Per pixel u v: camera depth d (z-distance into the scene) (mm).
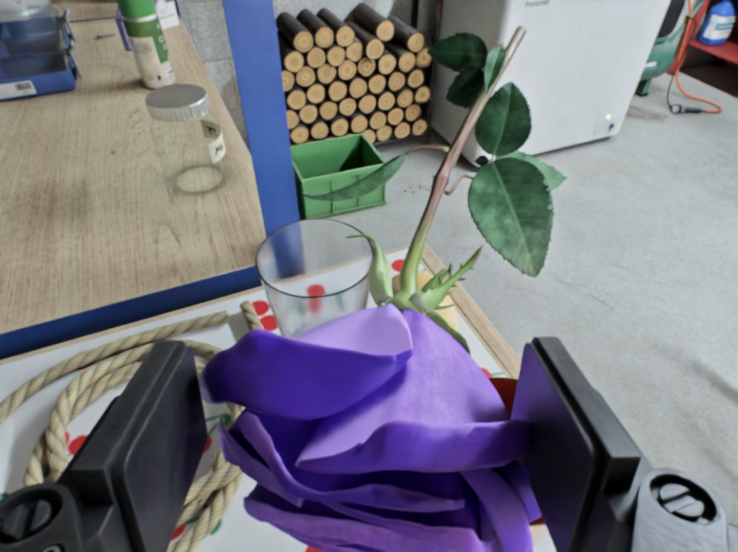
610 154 2452
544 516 104
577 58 2082
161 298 476
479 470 103
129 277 481
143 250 510
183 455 106
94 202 569
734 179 2308
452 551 110
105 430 84
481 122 187
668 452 1320
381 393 110
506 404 280
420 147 179
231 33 347
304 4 2062
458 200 2142
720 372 1512
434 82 2244
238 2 337
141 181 602
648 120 2729
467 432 97
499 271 1820
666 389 1463
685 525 72
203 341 424
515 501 107
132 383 95
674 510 75
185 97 530
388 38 2017
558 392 97
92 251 508
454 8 2074
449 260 1858
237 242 522
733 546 75
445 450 95
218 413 375
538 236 188
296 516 104
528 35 1904
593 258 1883
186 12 1904
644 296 1741
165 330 419
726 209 2132
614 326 1637
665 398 1441
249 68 368
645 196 2192
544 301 1714
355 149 2178
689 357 1551
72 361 393
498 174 186
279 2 2016
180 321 426
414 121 2332
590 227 2022
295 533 108
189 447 110
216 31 1990
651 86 3066
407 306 153
